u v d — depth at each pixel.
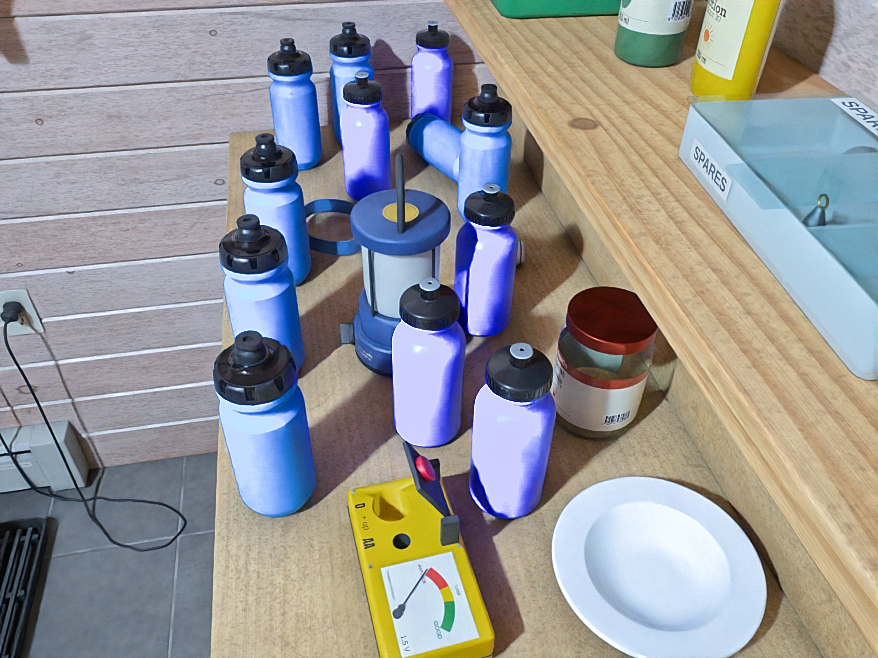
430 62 1.219
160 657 1.471
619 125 0.478
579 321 0.710
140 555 1.645
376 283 0.778
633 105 0.502
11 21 1.146
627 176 0.426
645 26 0.534
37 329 1.515
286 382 0.595
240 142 1.290
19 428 1.677
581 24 0.628
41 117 1.248
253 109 1.312
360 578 0.653
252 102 1.303
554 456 0.762
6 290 1.445
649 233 0.381
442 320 0.660
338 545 0.678
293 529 0.690
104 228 1.405
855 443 0.274
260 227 0.726
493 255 0.814
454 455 0.761
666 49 0.543
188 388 1.711
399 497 0.680
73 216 1.378
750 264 0.361
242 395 0.581
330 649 0.604
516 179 1.204
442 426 0.741
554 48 0.583
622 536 0.671
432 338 0.675
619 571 0.649
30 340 1.537
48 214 1.364
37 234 1.385
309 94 1.134
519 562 0.667
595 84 0.529
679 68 0.555
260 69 1.269
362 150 1.072
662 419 0.804
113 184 1.351
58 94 1.229
